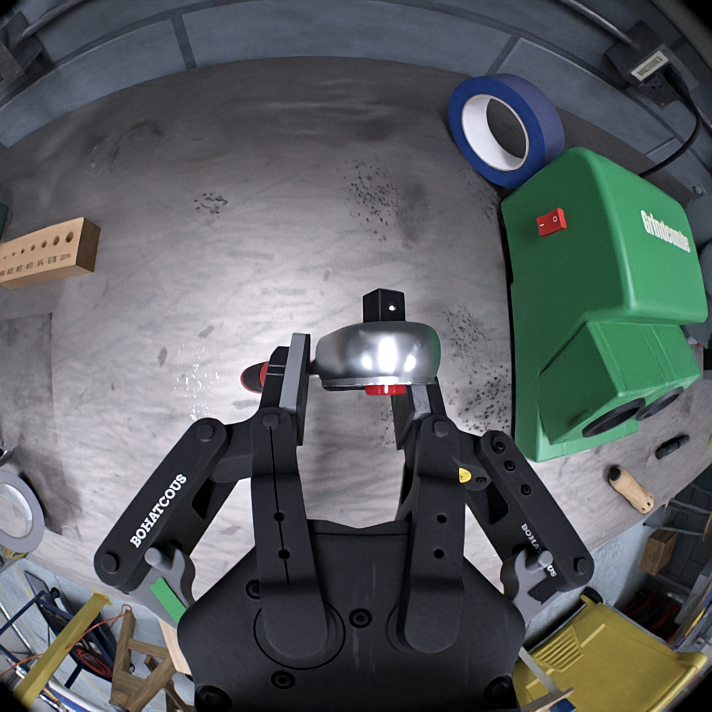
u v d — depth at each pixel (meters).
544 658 0.983
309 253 0.280
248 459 0.090
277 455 0.084
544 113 0.191
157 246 0.264
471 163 0.300
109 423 0.252
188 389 0.264
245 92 0.277
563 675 0.785
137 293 0.260
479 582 0.062
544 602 0.059
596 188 0.159
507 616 0.054
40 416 0.239
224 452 0.087
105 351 0.254
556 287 0.222
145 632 1.011
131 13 0.140
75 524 0.239
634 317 0.158
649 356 0.180
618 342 0.183
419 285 0.290
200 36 0.224
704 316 0.165
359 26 0.247
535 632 1.264
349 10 0.219
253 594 0.056
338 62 0.291
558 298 0.220
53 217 0.246
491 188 0.304
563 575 0.059
